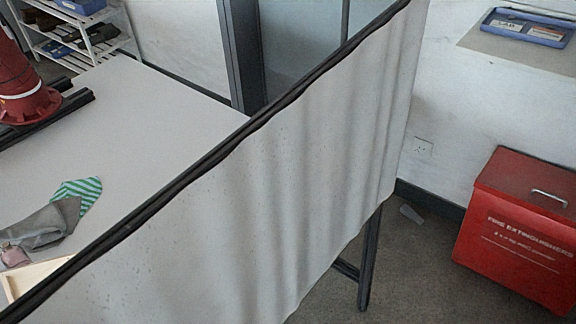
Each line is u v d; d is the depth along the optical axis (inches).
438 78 75.39
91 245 23.82
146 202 25.62
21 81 64.87
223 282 34.03
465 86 73.48
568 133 68.72
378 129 46.64
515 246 74.02
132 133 68.08
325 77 33.71
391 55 41.35
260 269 38.55
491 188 69.50
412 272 84.11
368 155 46.84
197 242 29.45
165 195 25.92
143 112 71.29
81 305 23.86
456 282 82.65
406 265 85.10
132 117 70.53
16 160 64.87
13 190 61.18
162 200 25.68
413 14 41.56
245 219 32.97
